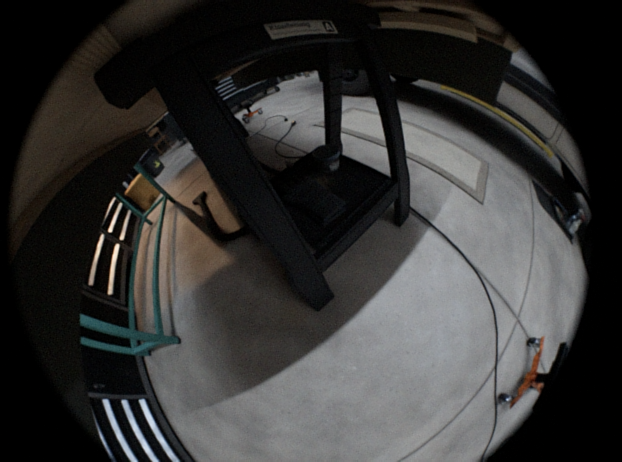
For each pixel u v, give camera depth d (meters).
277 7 0.075
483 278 0.381
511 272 0.313
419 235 0.571
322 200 0.448
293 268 0.363
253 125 1.728
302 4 0.079
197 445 0.236
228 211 0.954
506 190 0.470
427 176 0.698
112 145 0.361
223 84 1.914
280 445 0.269
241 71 1.075
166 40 0.051
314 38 0.141
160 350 0.583
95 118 0.105
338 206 0.420
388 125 0.326
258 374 0.465
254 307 0.613
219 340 0.567
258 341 0.537
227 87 2.002
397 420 0.245
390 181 0.451
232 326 0.590
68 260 0.108
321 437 0.275
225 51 0.109
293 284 0.390
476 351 0.262
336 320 0.514
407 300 0.473
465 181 0.603
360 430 0.262
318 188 0.479
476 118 0.901
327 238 0.412
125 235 1.079
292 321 0.550
